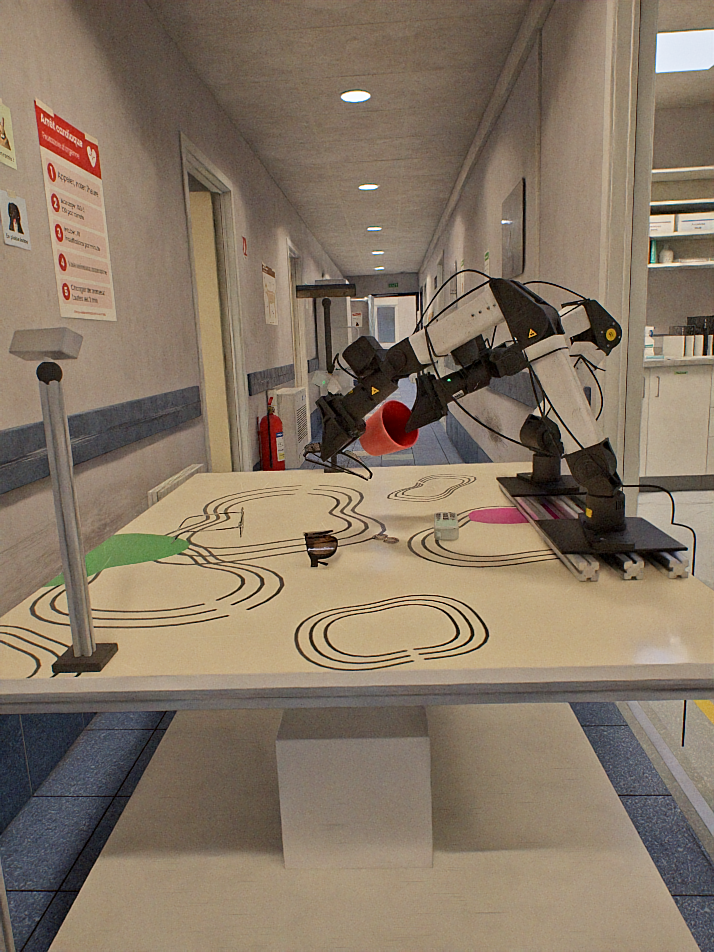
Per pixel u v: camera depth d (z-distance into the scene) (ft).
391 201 23.152
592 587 3.381
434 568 3.762
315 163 17.867
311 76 12.064
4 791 5.374
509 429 12.510
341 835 3.782
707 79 13.973
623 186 6.433
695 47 12.305
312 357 27.764
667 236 15.431
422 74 12.189
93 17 7.547
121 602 3.453
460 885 3.677
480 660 2.667
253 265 16.128
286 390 18.610
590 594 3.291
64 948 3.392
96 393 7.331
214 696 2.731
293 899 3.632
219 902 3.633
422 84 12.666
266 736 5.161
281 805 3.758
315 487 6.029
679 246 16.171
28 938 4.373
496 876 3.728
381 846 3.787
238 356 14.482
